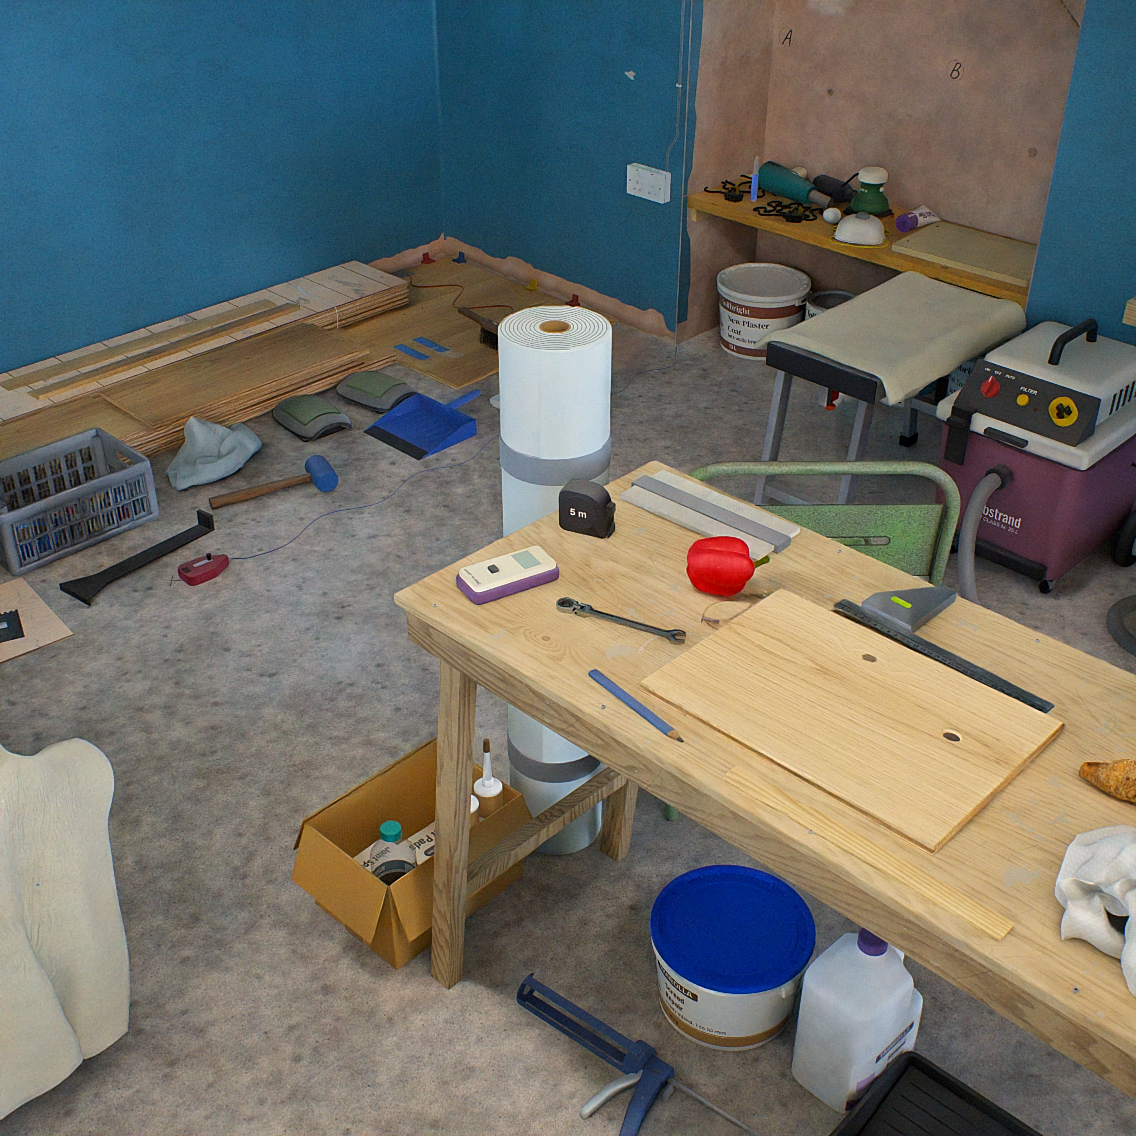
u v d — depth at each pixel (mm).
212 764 2765
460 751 1972
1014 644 1755
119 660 3051
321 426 3881
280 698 2942
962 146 3931
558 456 2106
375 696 2949
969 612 1814
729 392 4185
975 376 3164
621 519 2006
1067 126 3297
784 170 4160
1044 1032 1333
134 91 3993
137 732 2847
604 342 2052
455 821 2055
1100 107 3225
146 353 4116
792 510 2255
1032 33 3665
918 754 1554
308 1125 2085
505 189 4747
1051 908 1383
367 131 4639
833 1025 2024
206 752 2795
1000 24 3716
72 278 4078
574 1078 2156
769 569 1898
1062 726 1608
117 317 4233
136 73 3977
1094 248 3368
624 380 4251
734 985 2095
